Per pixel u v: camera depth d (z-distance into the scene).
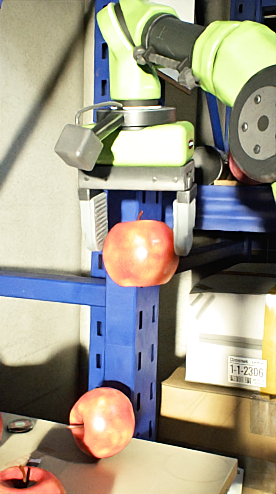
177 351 1.428
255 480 0.825
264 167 0.321
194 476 0.583
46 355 1.378
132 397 0.676
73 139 0.402
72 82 1.414
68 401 1.495
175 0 0.661
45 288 0.726
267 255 1.553
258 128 0.323
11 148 1.198
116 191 0.661
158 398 1.458
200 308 0.850
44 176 1.321
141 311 0.749
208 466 0.606
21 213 1.245
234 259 1.533
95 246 0.520
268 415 0.812
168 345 1.436
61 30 1.353
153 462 0.611
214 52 0.364
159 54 0.427
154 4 0.441
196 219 0.786
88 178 0.493
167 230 0.518
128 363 0.673
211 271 1.568
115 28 0.452
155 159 0.474
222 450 0.840
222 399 0.836
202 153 0.906
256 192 0.751
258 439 0.818
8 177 1.194
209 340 0.846
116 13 0.455
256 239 1.657
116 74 0.470
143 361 0.699
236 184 0.859
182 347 1.422
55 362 1.420
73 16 1.400
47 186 1.336
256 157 0.325
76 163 0.410
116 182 0.488
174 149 0.467
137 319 0.673
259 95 0.321
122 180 0.486
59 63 1.353
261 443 0.817
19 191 1.233
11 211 1.211
